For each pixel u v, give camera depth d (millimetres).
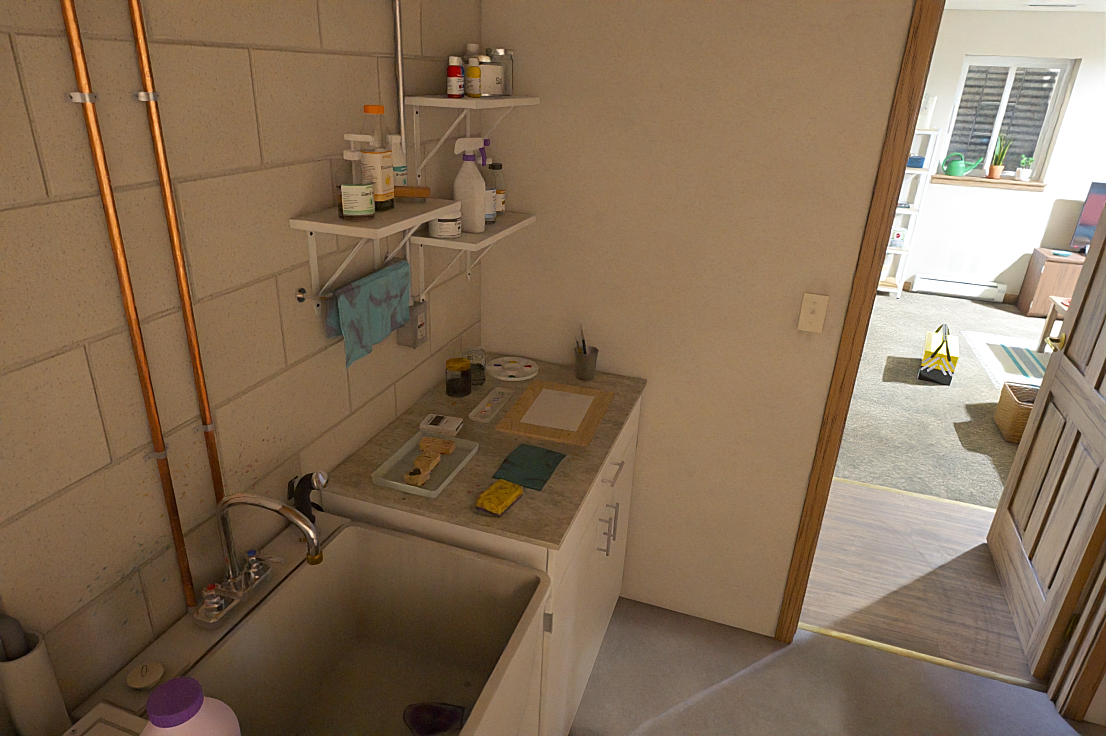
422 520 1530
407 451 1722
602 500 1866
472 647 1503
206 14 1091
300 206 1378
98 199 971
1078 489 2223
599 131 1994
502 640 1469
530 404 1985
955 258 6413
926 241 6441
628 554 2501
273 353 1374
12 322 887
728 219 1965
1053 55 5648
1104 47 5525
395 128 1658
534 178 2108
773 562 2318
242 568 1366
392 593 1532
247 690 1255
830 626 2486
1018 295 6349
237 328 1269
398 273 1638
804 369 2049
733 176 1919
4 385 890
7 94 837
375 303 1561
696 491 2316
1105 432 2110
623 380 2191
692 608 2495
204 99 1114
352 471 1635
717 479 2274
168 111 1055
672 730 2062
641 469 2355
